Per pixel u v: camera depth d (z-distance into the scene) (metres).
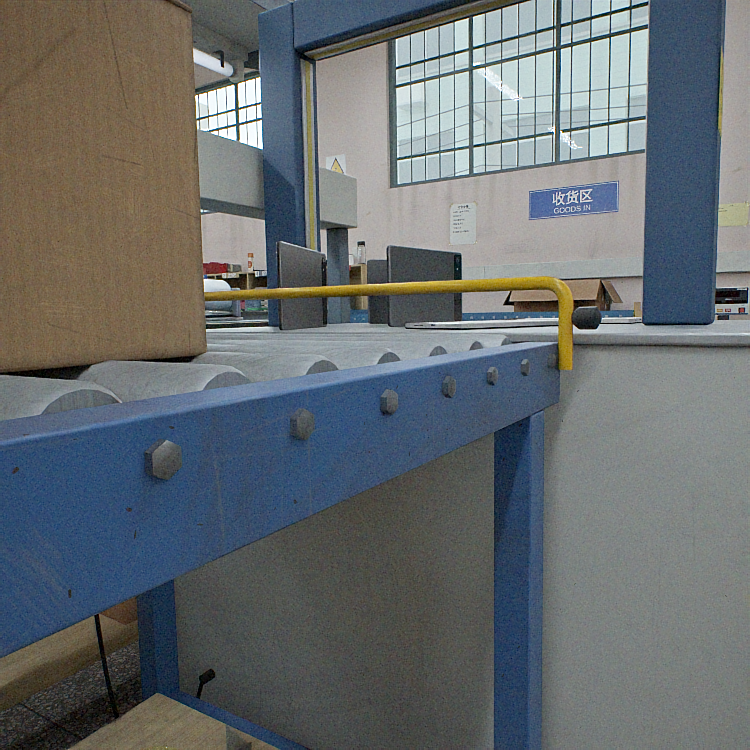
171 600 0.897
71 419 0.201
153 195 0.367
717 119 0.791
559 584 0.681
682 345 0.595
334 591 0.850
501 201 4.455
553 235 4.283
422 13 0.997
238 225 5.813
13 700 0.981
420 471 0.761
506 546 0.578
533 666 0.587
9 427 0.188
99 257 0.338
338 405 0.302
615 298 3.769
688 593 0.612
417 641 0.786
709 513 0.595
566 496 0.667
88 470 0.191
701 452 0.594
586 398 0.647
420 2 0.986
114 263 0.346
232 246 5.878
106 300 0.342
